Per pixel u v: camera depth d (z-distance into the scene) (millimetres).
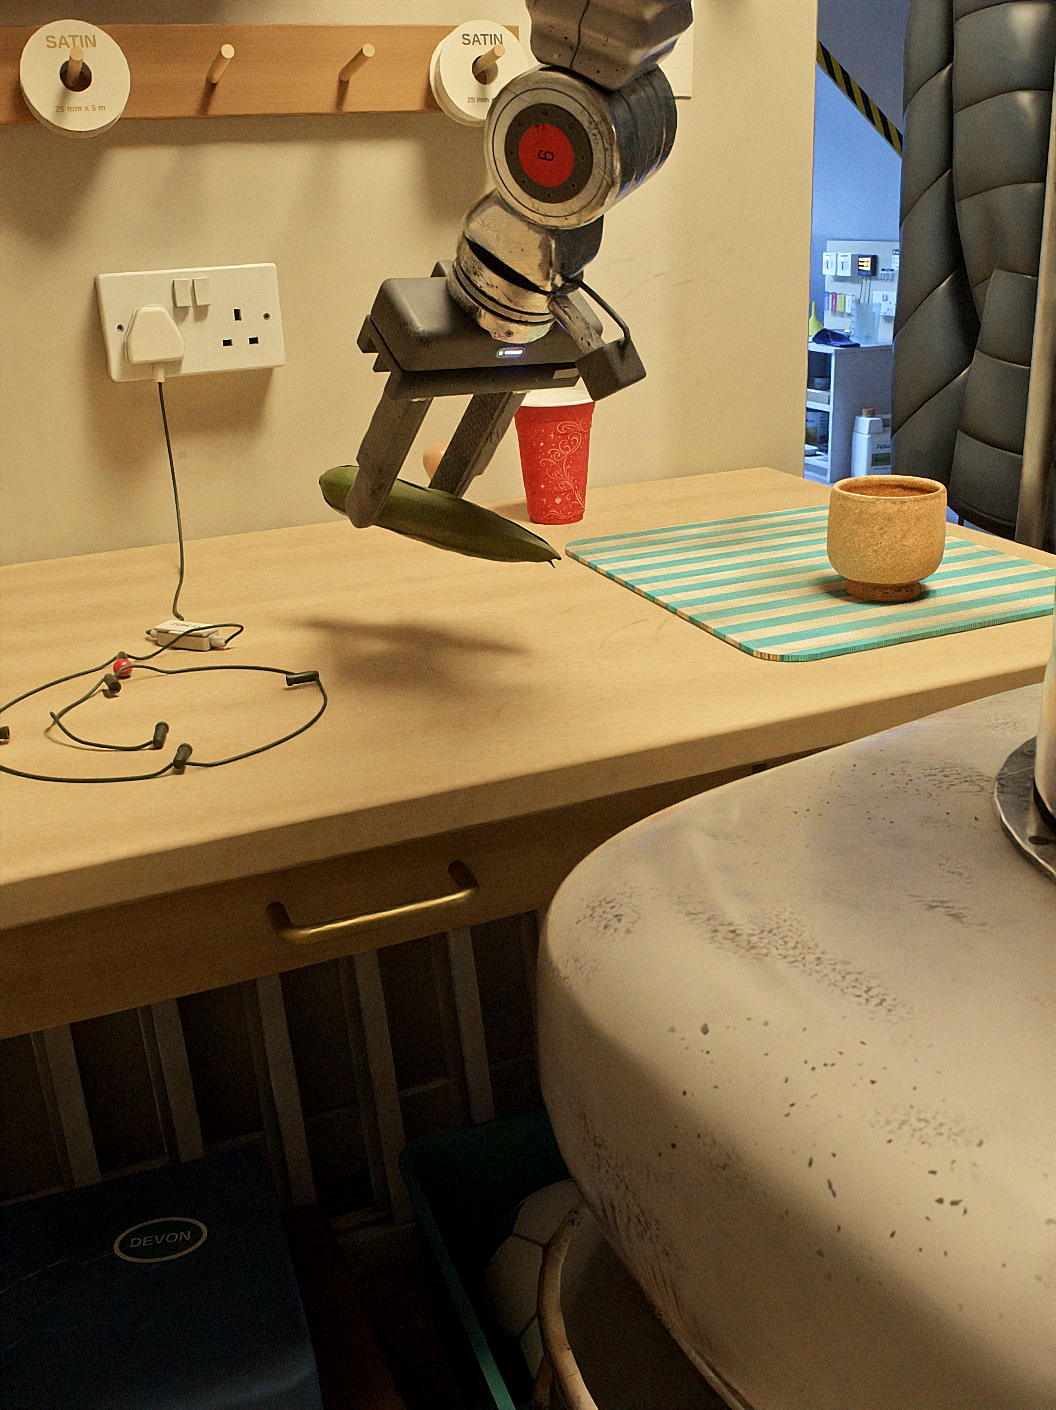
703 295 1246
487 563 1006
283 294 1092
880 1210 248
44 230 1003
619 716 695
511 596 918
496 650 807
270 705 732
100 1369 829
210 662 808
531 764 640
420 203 1112
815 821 379
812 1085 274
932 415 1239
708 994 306
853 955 312
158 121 1010
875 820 378
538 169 588
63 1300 886
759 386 1303
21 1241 941
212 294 1031
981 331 1146
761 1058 286
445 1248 1053
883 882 343
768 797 398
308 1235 1111
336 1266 1076
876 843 364
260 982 1198
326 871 656
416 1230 1284
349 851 612
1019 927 318
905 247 1217
